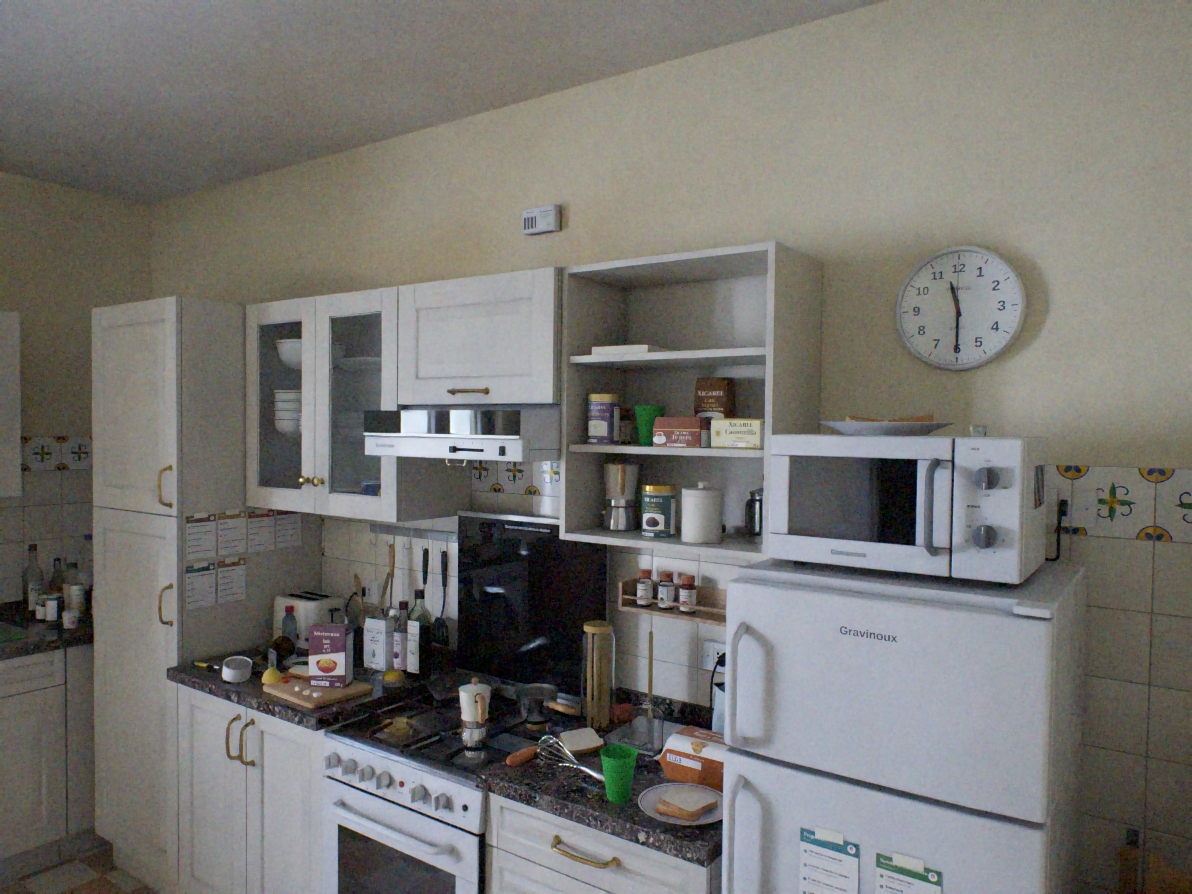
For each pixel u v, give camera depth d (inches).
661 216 94.22
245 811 103.33
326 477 108.60
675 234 93.23
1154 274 67.88
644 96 95.21
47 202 143.59
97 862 129.23
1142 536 68.61
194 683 106.58
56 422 145.68
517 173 106.19
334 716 94.48
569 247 101.70
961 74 75.94
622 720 92.40
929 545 56.97
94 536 124.66
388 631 110.36
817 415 83.37
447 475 107.78
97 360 123.10
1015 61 73.40
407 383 99.52
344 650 100.55
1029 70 72.78
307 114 110.67
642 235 95.71
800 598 59.39
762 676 61.26
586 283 89.84
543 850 76.13
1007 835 52.12
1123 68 68.83
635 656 97.26
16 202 139.82
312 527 128.55
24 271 141.06
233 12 83.35
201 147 124.50
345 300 105.77
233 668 104.42
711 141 90.47
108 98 105.99
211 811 107.83
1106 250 69.75
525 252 105.68
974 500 56.81
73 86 102.31
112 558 121.71
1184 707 67.20
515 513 107.32
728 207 89.46
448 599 114.53
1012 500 55.47
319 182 128.97
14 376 128.79
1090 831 71.13
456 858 81.18
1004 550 55.80
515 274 89.60
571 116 101.16
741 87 88.34
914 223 78.53
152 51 92.36
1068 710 59.63
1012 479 55.45
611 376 94.20
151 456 114.82
